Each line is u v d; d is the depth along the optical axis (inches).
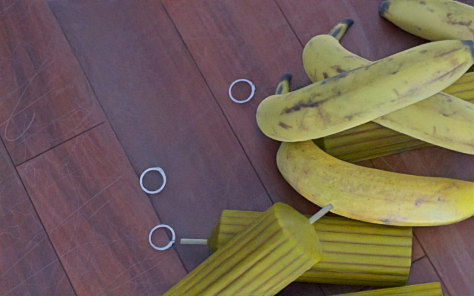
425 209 34.71
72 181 38.18
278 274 33.18
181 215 37.59
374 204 34.56
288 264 33.01
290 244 32.71
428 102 34.49
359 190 34.57
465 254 36.62
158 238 37.39
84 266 37.23
